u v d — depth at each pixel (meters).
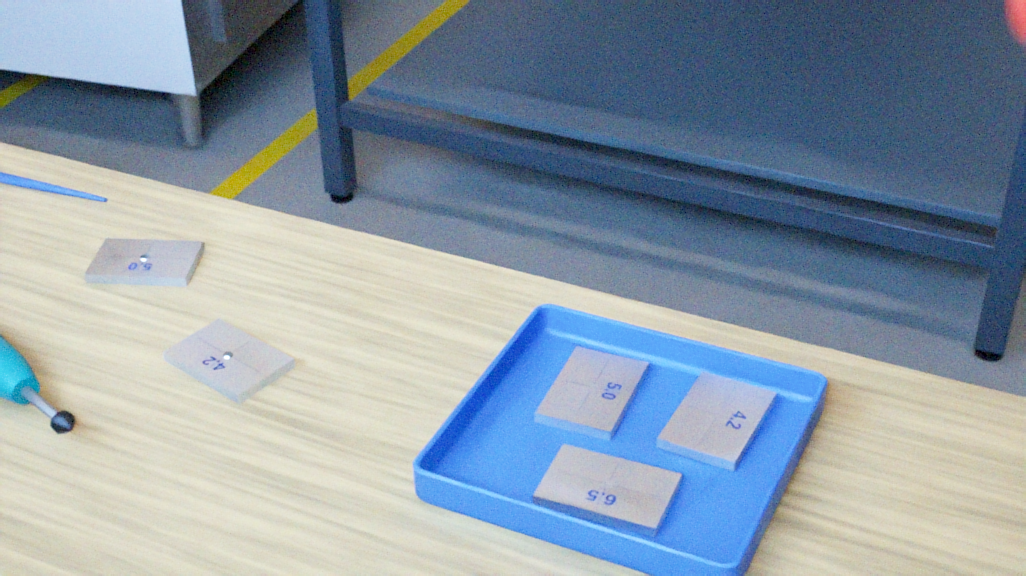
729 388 0.752
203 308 0.838
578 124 2.404
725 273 2.421
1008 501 0.693
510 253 2.485
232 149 2.803
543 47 2.643
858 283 2.388
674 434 0.723
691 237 2.512
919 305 2.334
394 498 0.705
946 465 0.715
